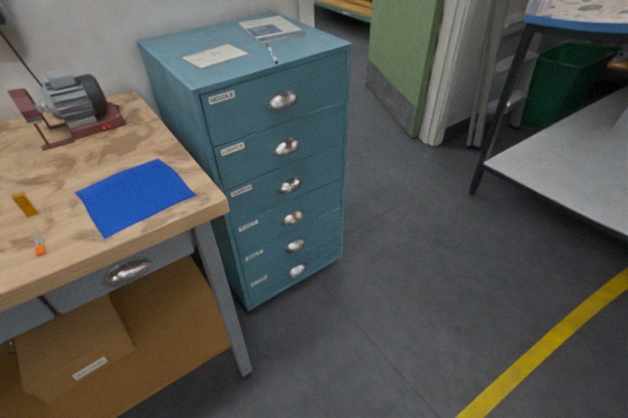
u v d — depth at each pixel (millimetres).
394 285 1666
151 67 1145
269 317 1569
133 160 932
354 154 2454
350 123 2757
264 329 1529
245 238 1280
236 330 1177
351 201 2103
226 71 970
